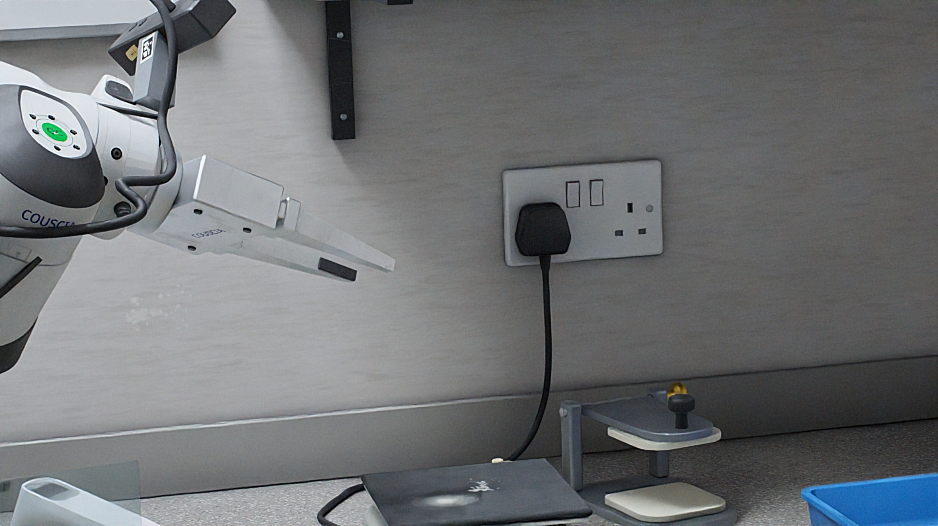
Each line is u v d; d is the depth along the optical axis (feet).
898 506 6.048
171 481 6.622
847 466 6.697
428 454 6.800
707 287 6.970
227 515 6.421
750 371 7.050
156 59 5.261
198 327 6.604
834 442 6.962
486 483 5.626
